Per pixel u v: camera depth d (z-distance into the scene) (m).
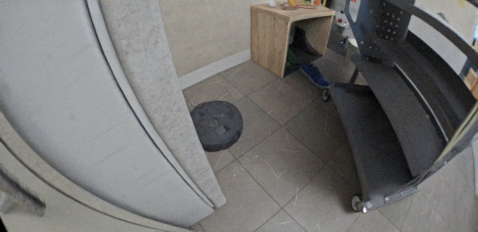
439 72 0.356
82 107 0.104
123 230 0.127
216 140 0.747
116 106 0.132
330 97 0.947
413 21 0.712
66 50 0.071
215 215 0.573
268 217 0.566
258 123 0.904
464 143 0.169
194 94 1.072
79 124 0.108
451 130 0.169
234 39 1.144
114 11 0.087
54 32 0.055
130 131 0.158
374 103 0.828
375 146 0.626
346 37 1.334
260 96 1.051
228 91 1.087
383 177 0.512
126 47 0.111
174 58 0.935
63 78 0.079
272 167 0.725
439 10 0.589
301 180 0.672
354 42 1.262
